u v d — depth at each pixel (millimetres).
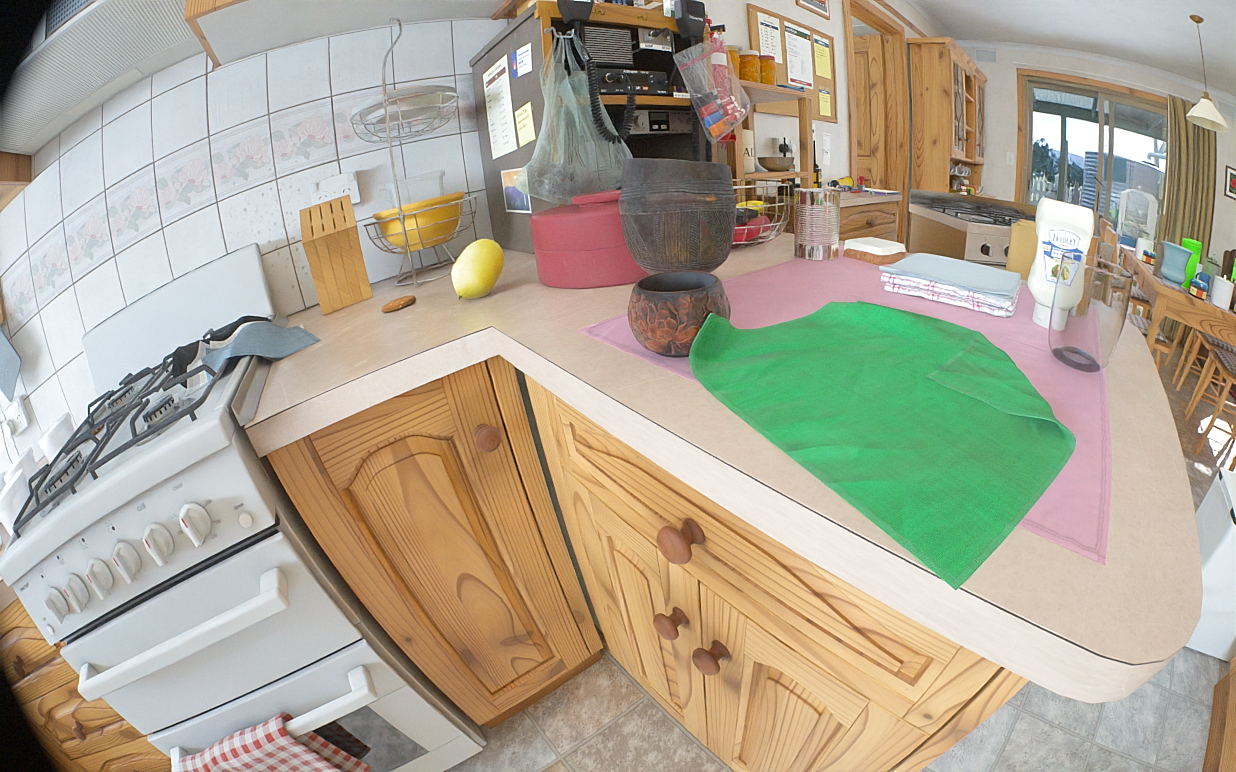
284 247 700
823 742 367
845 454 246
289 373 437
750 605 344
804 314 455
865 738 289
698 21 740
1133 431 221
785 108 1641
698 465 277
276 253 690
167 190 436
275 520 357
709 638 434
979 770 564
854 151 2093
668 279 406
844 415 281
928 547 179
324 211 636
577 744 763
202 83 401
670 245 410
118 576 176
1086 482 191
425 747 551
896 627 227
